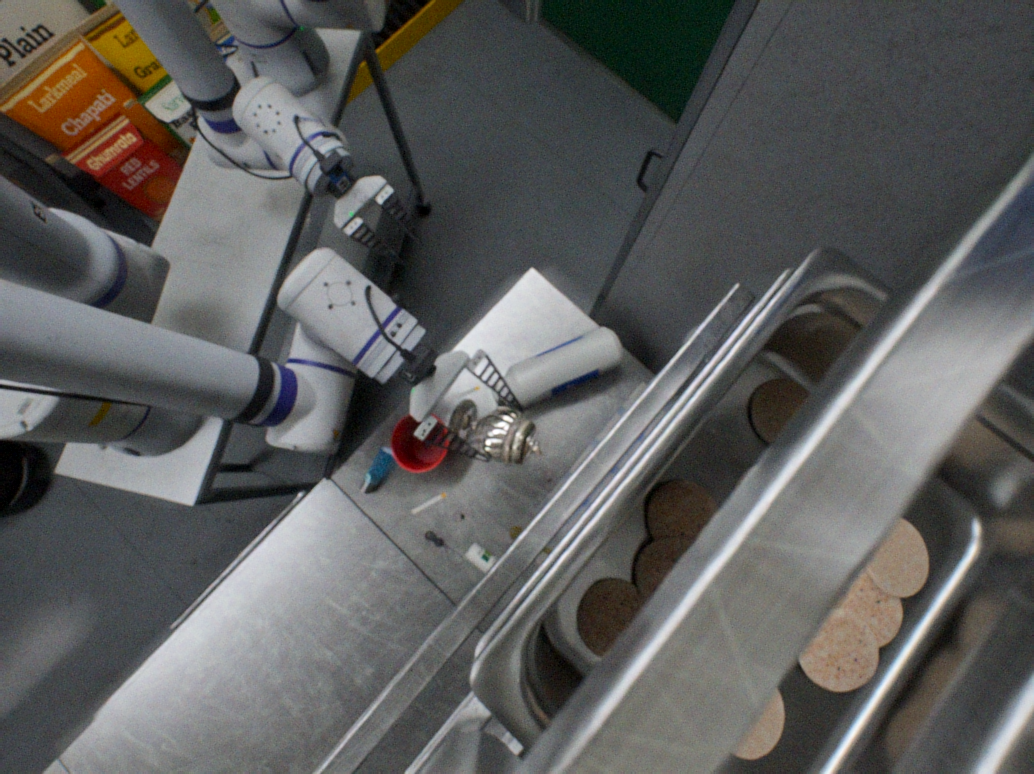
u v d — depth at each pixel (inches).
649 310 33.40
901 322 3.57
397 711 13.53
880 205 15.66
